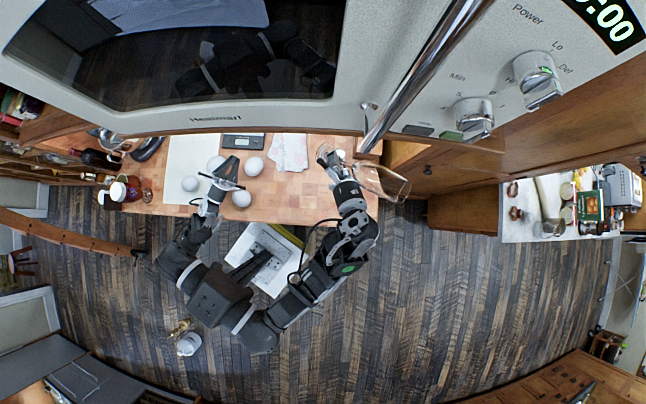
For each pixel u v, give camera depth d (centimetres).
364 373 170.8
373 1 8.1
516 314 171.9
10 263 128.7
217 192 70.3
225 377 170.6
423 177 97.0
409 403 168.8
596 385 72.8
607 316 151.2
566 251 174.1
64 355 131.7
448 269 174.4
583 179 85.5
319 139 86.0
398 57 12.4
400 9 8.4
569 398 85.9
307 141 86.0
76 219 176.2
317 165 85.6
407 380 170.2
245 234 128.7
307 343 172.2
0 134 23.9
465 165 68.4
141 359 170.4
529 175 64.2
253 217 84.9
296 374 170.9
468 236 175.4
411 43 10.8
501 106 15.5
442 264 174.6
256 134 83.7
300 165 83.3
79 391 99.1
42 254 174.3
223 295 52.2
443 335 172.1
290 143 82.4
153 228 175.9
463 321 172.3
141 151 82.6
